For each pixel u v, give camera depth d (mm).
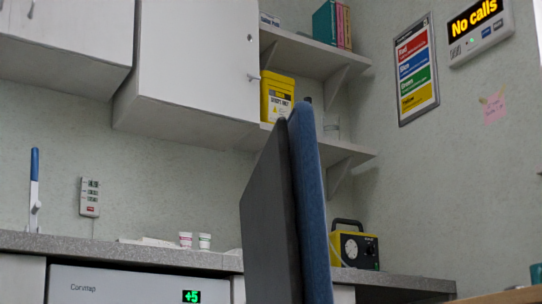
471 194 2344
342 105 3055
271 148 945
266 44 2694
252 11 2486
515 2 2261
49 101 2299
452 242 2400
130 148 2427
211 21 2372
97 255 1668
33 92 2275
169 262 1771
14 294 1562
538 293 1290
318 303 836
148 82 2179
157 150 2486
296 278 852
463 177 2387
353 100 3052
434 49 2588
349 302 2104
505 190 2211
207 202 2555
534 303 1308
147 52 2201
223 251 2546
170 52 2250
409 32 2731
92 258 1675
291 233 866
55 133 2286
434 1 2630
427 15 2643
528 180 2133
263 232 1027
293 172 914
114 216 2337
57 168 2263
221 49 2369
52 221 2215
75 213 2263
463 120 2418
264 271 1029
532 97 2155
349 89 3090
